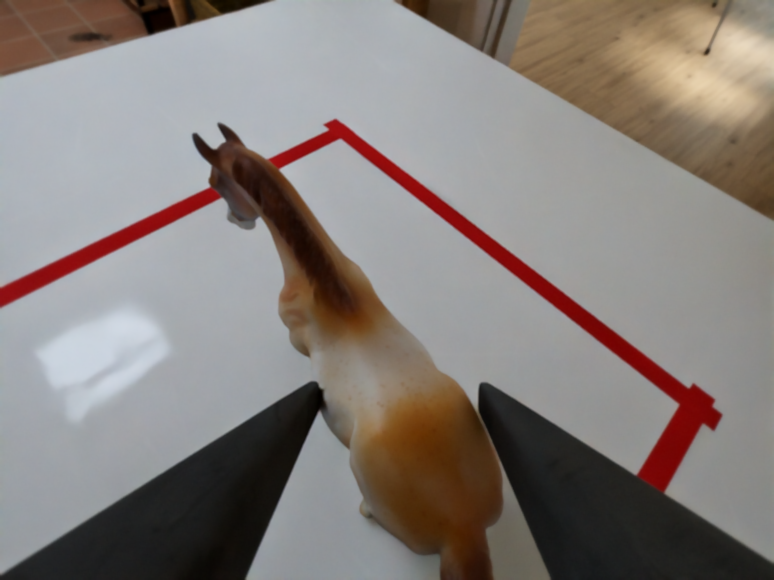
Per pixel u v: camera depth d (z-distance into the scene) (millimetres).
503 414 127
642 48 2234
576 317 321
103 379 259
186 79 436
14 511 217
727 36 2432
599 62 2099
